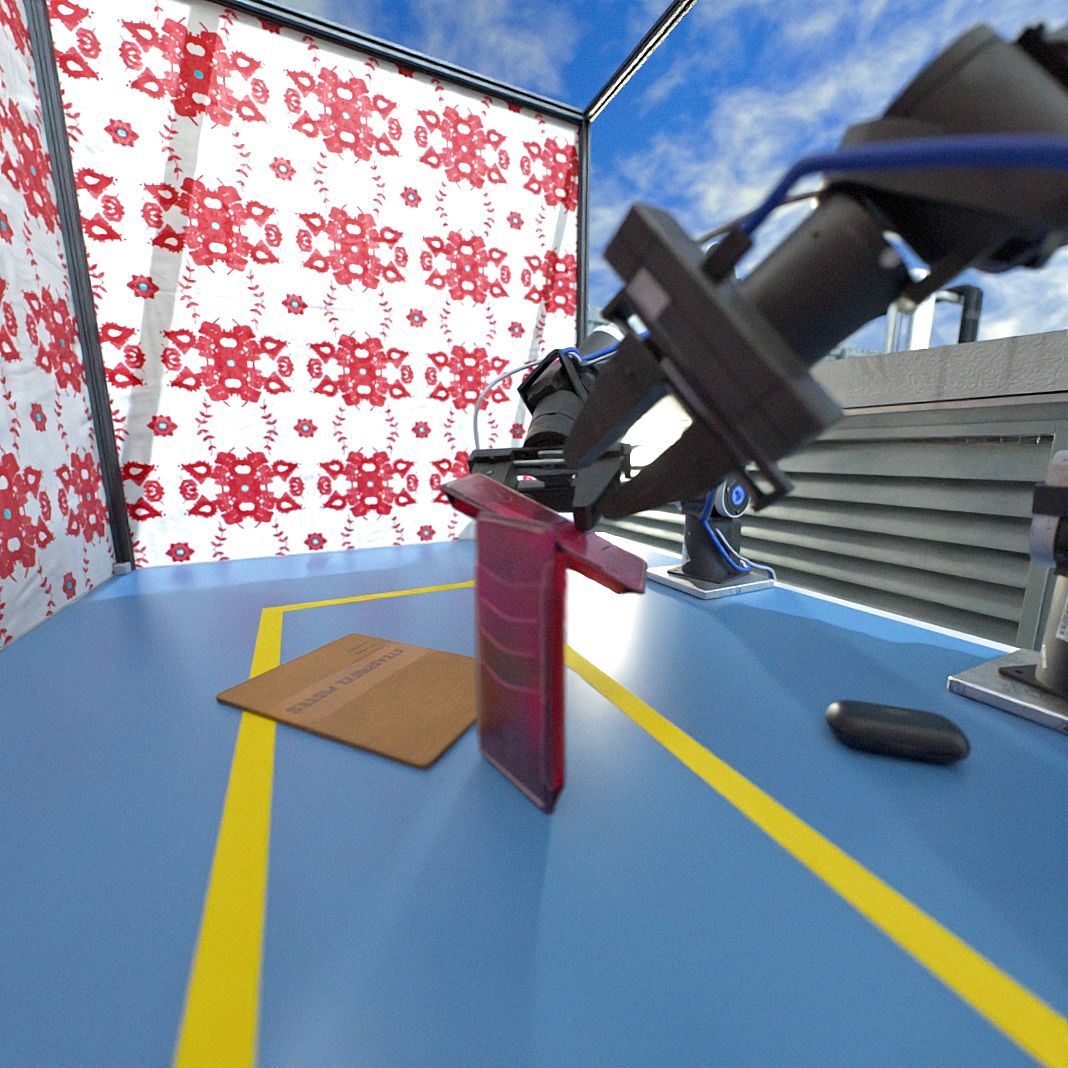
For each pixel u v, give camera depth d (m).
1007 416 0.841
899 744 0.300
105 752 0.316
